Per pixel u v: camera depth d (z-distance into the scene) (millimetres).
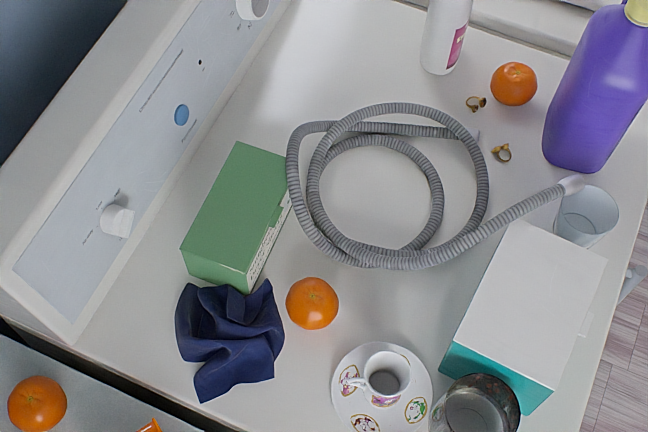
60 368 928
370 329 944
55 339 928
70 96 886
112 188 913
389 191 1035
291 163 945
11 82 1039
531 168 1054
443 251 885
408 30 1166
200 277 967
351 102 1102
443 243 983
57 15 1077
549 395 817
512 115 1094
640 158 1063
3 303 875
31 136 860
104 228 908
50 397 865
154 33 932
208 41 1012
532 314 831
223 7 1023
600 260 862
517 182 1043
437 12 1026
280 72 1126
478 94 1111
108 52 917
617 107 914
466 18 1034
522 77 1061
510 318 829
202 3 979
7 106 1051
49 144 856
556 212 1022
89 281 918
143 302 957
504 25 1182
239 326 904
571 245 870
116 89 893
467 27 1169
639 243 2023
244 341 896
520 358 808
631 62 874
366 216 1017
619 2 1156
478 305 835
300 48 1148
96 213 899
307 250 993
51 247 846
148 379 913
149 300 959
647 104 1105
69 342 919
